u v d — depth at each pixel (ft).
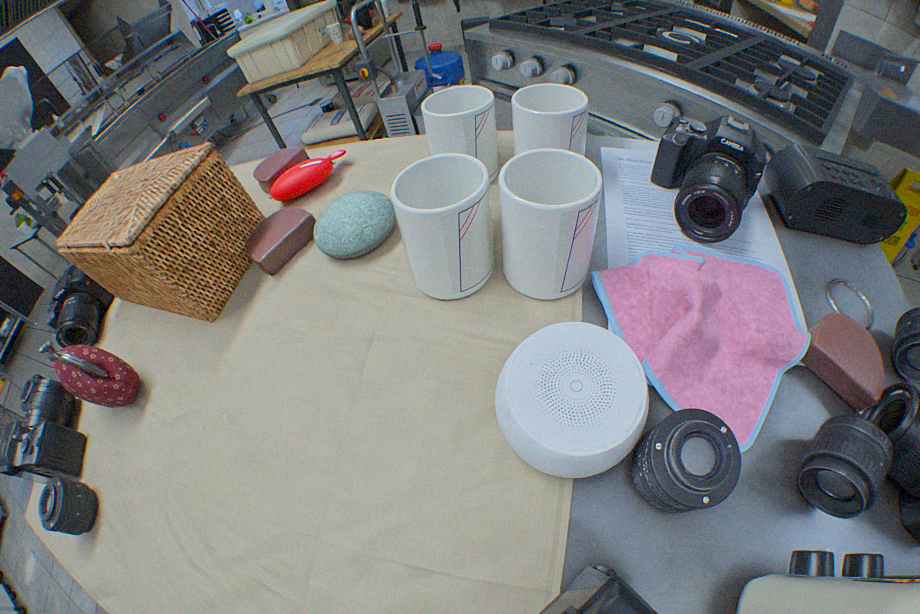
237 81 8.135
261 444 0.940
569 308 0.998
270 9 9.166
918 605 0.185
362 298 1.124
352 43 4.697
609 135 2.346
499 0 8.282
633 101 1.996
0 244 6.201
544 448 0.674
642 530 0.713
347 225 1.121
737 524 0.671
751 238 1.029
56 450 0.890
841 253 0.949
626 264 1.043
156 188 0.918
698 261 0.906
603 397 0.708
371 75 4.498
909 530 0.514
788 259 0.970
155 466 0.954
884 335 0.782
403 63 6.522
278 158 1.524
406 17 9.094
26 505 0.953
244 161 8.053
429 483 0.834
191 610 0.728
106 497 0.922
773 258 0.980
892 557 0.512
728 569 0.630
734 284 0.949
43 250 7.892
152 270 0.902
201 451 0.957
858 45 1.899
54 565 3.572
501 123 3.032
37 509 0.933
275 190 1.356
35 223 5.213
